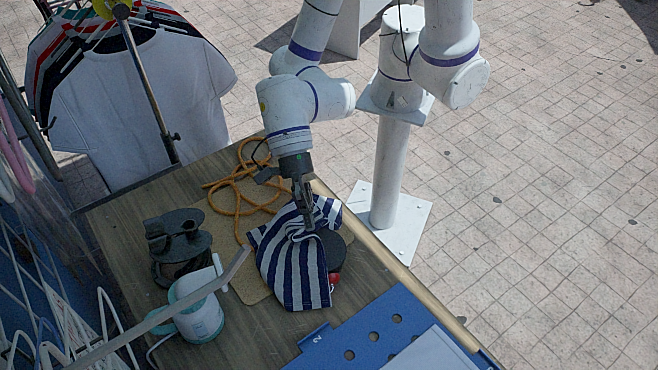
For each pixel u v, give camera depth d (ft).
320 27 3.446
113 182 4.390
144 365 5.096
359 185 7.289
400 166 5.731
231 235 3.671
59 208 5.355
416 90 4.740
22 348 1.958
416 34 4.211
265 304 3.288
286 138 3.171
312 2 3.363
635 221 6.826
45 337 2.331
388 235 6.644
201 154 4.855
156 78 4.001
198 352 3.060
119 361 2.299
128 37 3.435
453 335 3.126
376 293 3.339
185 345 3.092
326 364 2.986
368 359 3.005
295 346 3.083
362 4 8.848
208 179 4.096
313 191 3.973
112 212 3.854
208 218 3.786
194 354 3.051
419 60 4.143
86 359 0.595
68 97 3.636
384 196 6.127
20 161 1.710
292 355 3.043
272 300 3.308
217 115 4.671
